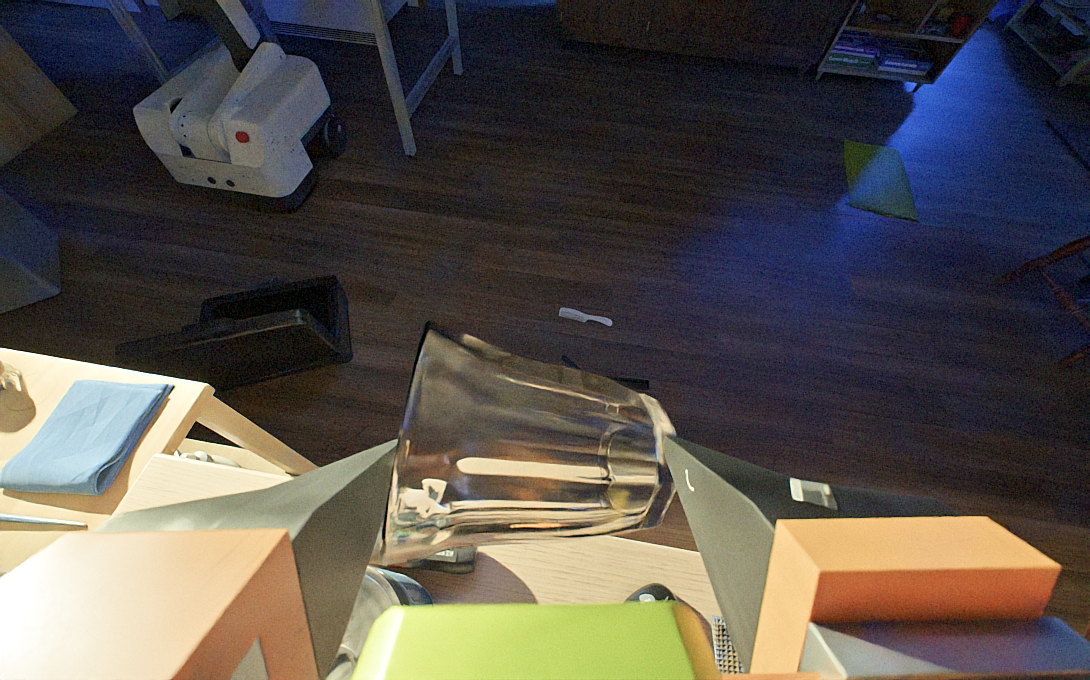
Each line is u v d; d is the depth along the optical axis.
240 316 1.457
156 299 1.535
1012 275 1.685
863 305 1.656
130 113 2.154
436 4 3.028
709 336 1.545
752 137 2.265
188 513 0.079
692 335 1.544
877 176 2.119
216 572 0.063
